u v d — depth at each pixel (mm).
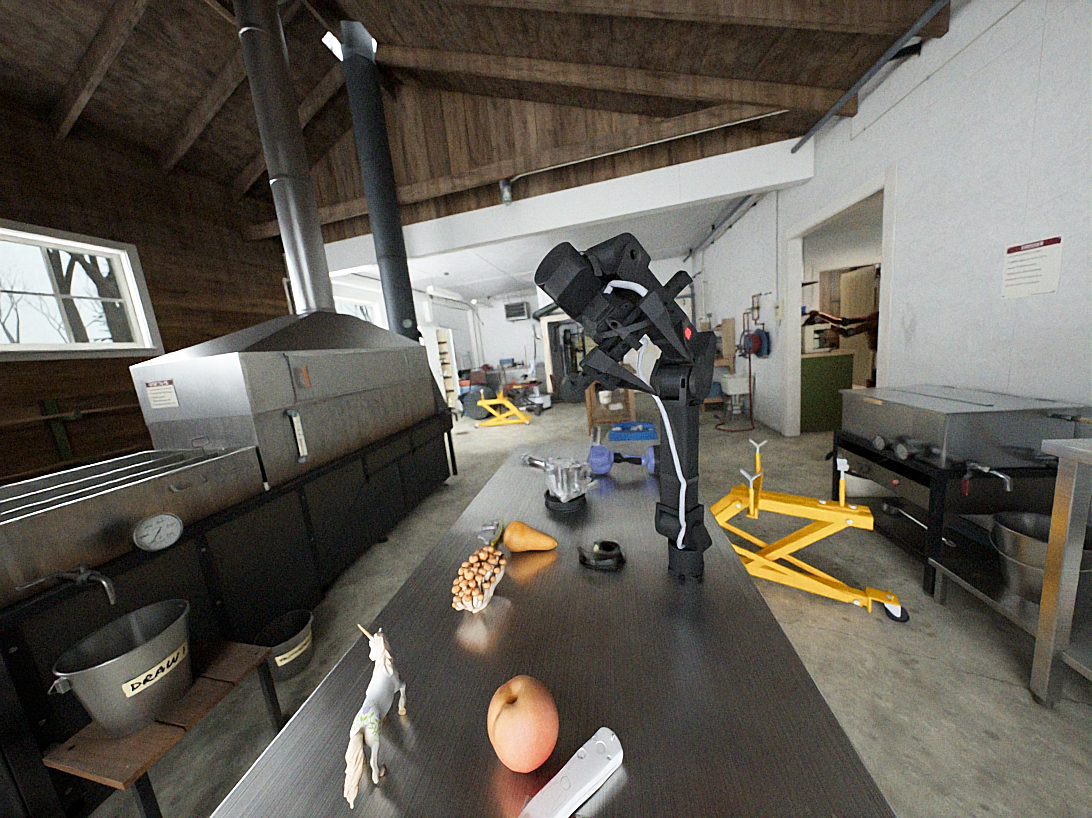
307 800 347
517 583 633
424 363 3111
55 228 2471
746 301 4429
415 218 3786
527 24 2460
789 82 2405
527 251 5326
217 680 1078
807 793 311
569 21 2353
